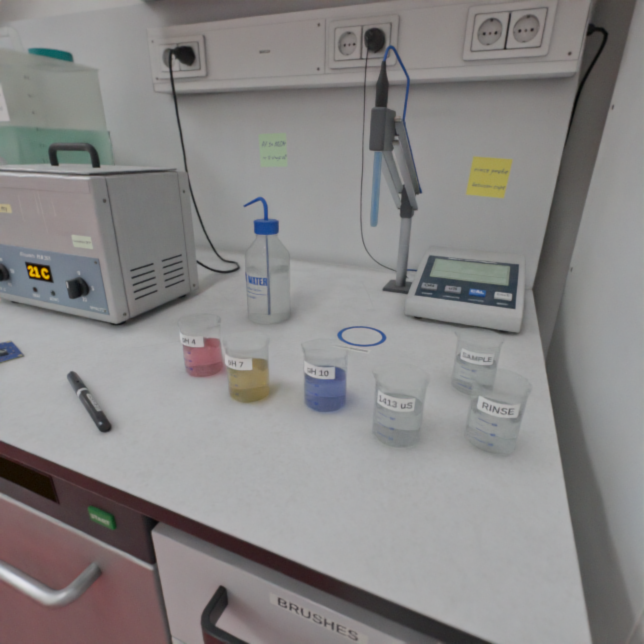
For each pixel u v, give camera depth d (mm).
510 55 714
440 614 263
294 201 1041
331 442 415
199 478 368
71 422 439
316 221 1036
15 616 658
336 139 947
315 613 346
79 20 1103
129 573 454
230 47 908
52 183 598
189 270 789
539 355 601
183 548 393
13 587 459
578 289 661
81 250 624
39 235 650
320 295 835
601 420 442
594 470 437
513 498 352
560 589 279
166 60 977
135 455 394
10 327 666
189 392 497
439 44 756
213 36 915
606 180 603
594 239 613
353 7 791
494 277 724
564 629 256
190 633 446
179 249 754
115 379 522
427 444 415
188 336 504
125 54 1084
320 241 1051
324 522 326
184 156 994
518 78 765
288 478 369
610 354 451
